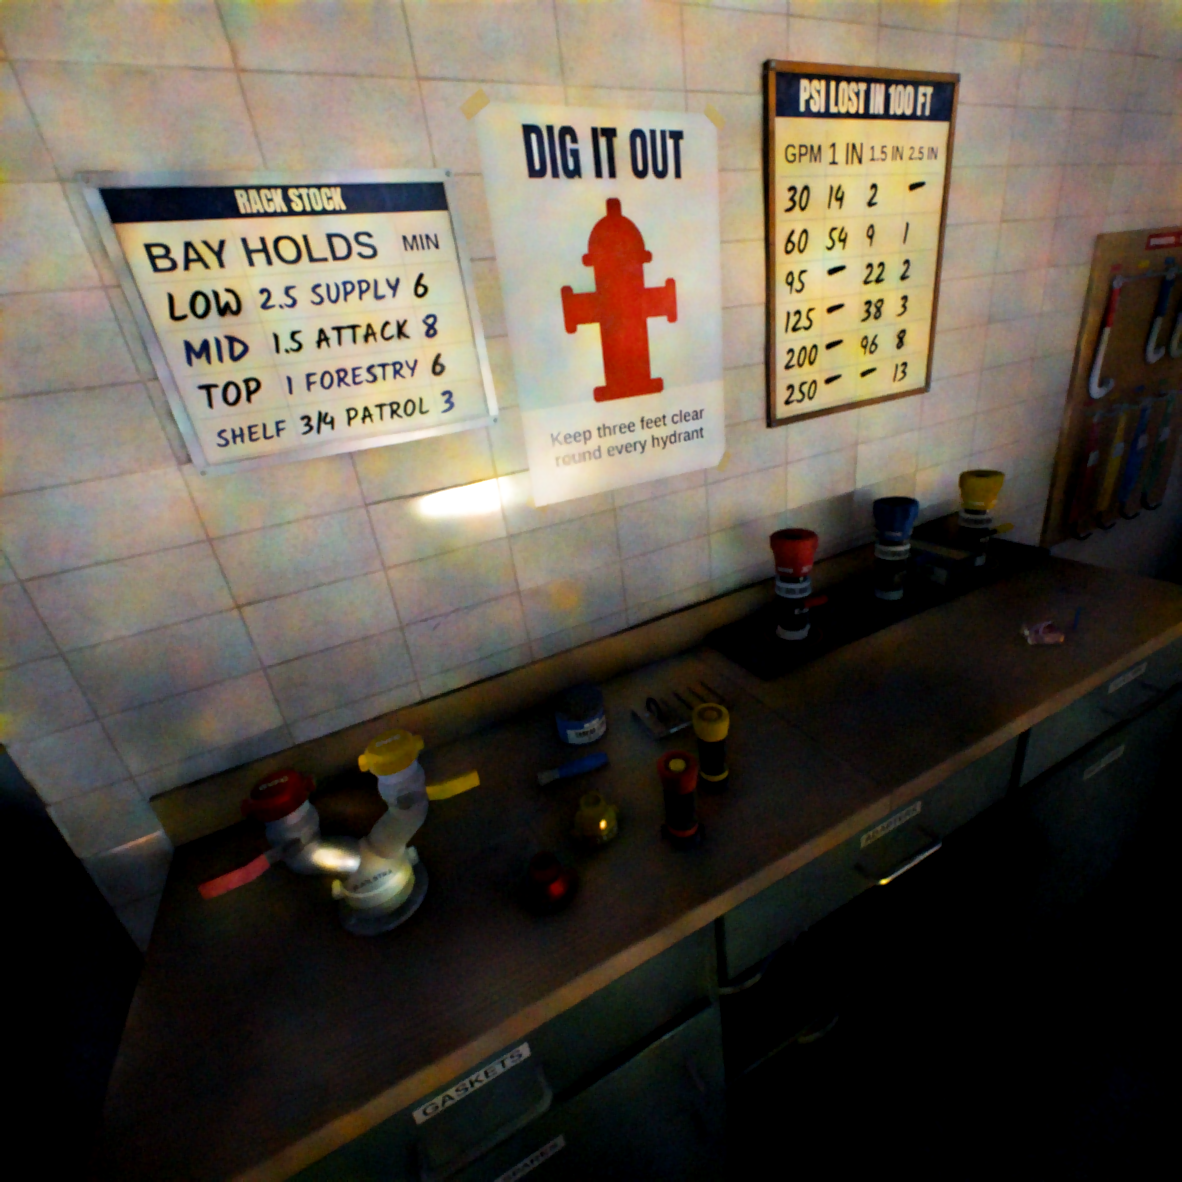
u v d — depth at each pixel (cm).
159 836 91.0
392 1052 59.4
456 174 81.9
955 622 122.9
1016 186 131.2
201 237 70.7
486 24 78.0
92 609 78.2
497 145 82.8
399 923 72.9
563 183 88.2
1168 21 137.0
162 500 78.0
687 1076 81.6
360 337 81.4
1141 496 200.0
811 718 99.8
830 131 104.6
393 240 79.7
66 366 69.7
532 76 82.2
